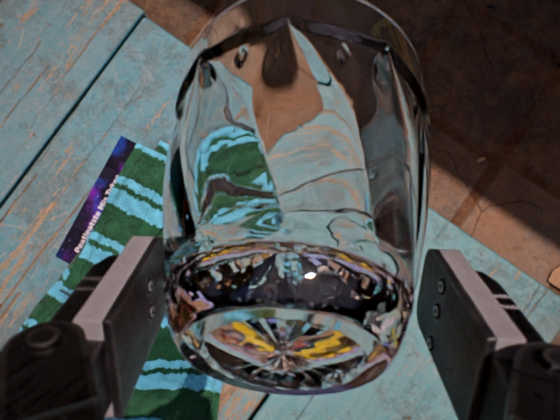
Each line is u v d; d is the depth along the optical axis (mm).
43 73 445
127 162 413
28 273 427
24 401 62
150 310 104
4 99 445
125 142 433
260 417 404
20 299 426
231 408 406
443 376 100
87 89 444
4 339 423
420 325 117
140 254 103
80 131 437
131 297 91
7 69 448
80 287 97
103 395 83
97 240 410
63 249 427
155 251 107
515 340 80
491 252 406
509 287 402
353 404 400
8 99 445
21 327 415
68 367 68
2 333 424
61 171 435
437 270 107
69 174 434
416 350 401
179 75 436
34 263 428
